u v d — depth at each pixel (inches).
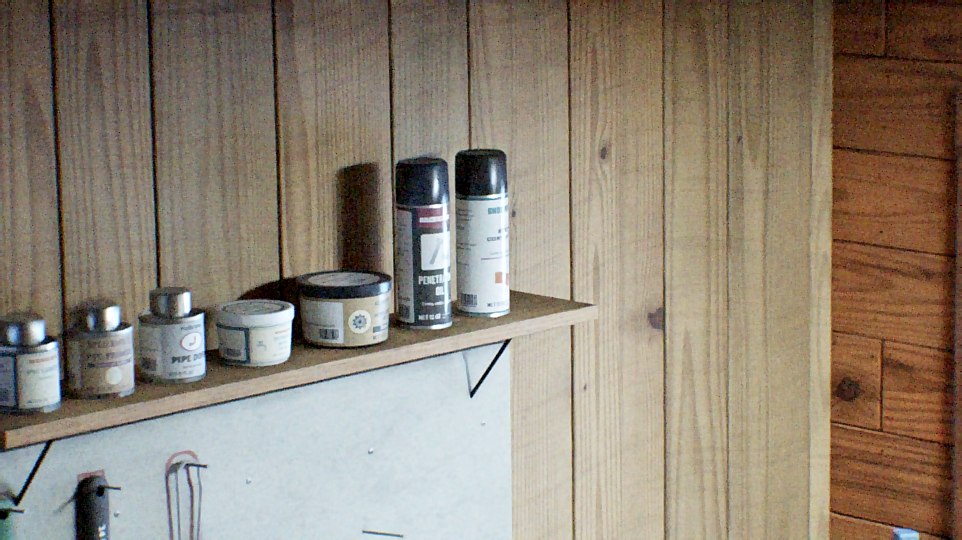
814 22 156.70
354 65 132.43
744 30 152.45
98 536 122.23
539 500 145.26
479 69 138.38
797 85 156.28
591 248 145.79
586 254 145.57
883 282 158.08
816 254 159.31
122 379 118.64
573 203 144.45
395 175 131.52
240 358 124.11
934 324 155.92
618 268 147.47
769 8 153.74
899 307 157.51
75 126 121.28
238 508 128.84
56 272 121.49
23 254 120.13
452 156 137.76
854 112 157.89
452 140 137.62
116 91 122.63
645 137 147.75
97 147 122.26
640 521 151.19
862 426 160.72
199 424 126.57
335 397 132.33
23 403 115.50
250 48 127.77
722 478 155.72
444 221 131.31
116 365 118.33
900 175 156.19
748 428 156.83
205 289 127.59
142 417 117.67
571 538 147.38
